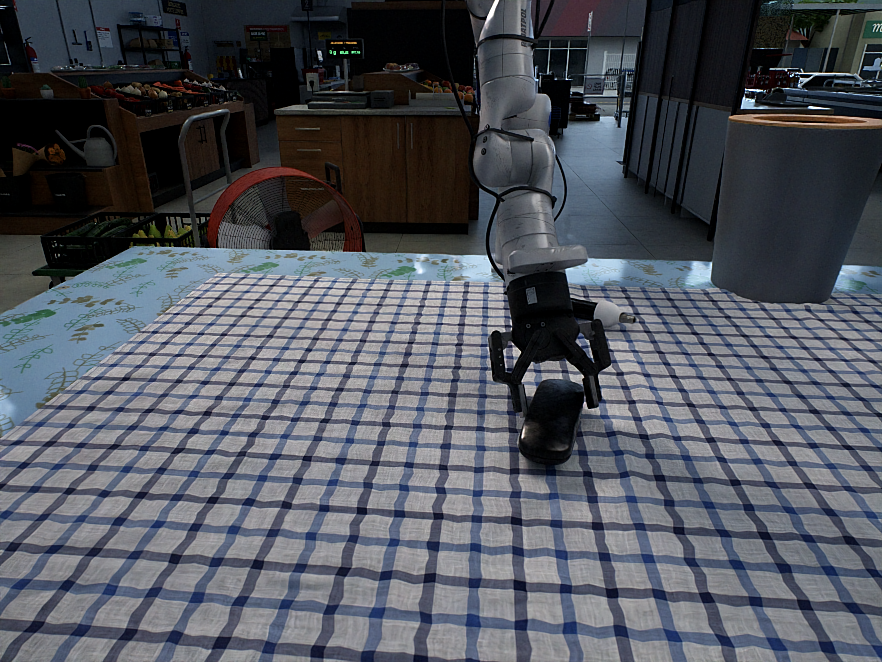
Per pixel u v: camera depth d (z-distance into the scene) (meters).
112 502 0.582
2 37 7.359
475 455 0.652
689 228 4.600
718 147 4.206
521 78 0.734
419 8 6.445
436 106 4.313
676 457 0.647
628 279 1.182
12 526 0.552
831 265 1.025
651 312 1.024
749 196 1.021
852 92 7.945
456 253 3.998
